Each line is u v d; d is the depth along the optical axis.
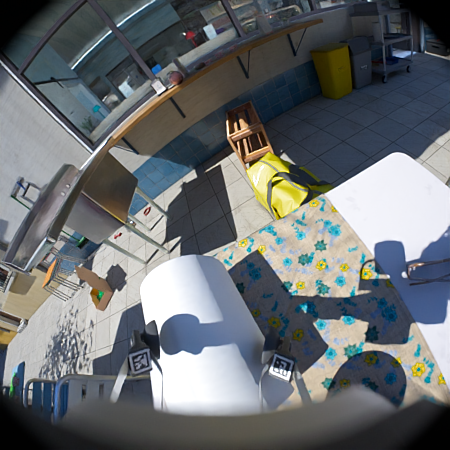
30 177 1.447
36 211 0.900
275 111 1.915
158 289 0.210
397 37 1.002
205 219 1.593
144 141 1.753
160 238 1.776
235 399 0.119
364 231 0.256
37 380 0.506
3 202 1.426
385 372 0.145
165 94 1.215
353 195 0.296
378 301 0.195
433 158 0.799
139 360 0.116
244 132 1.346
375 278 0.214
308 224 0.315
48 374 1.632
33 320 3.011
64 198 1.140
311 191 0.823
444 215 0.184
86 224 1.102
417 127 0.961
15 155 1.208
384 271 0.211
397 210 0.238
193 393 0.126
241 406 0.114
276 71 1.571
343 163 1.191
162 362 0.158
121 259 1.964
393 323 0.171
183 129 1.801
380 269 0.215
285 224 0.335
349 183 0.312
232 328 0.176
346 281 0.235
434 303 0.149
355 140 1.235
